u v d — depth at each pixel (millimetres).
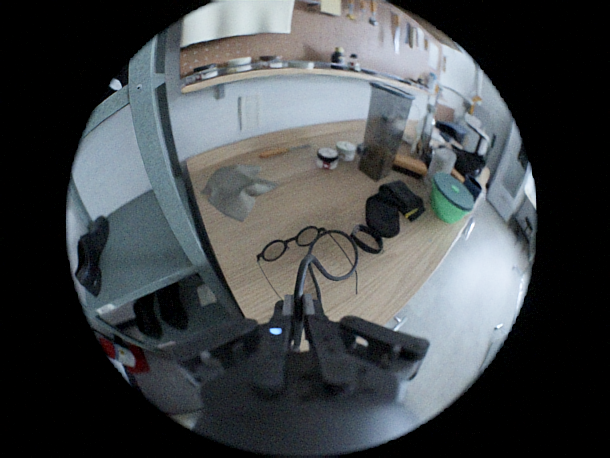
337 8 321
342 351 72
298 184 537
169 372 696
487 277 1209
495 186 1821
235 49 369
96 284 242
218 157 591
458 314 1022
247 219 446
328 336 86
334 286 352
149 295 574
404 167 599
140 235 389
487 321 899
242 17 248
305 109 679
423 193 560
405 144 797
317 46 474
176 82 360
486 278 1203
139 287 300
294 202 490
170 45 247
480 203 2009
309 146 665
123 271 313
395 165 613
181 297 634
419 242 427
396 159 592
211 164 593
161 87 328
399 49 591
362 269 377
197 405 585
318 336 86
